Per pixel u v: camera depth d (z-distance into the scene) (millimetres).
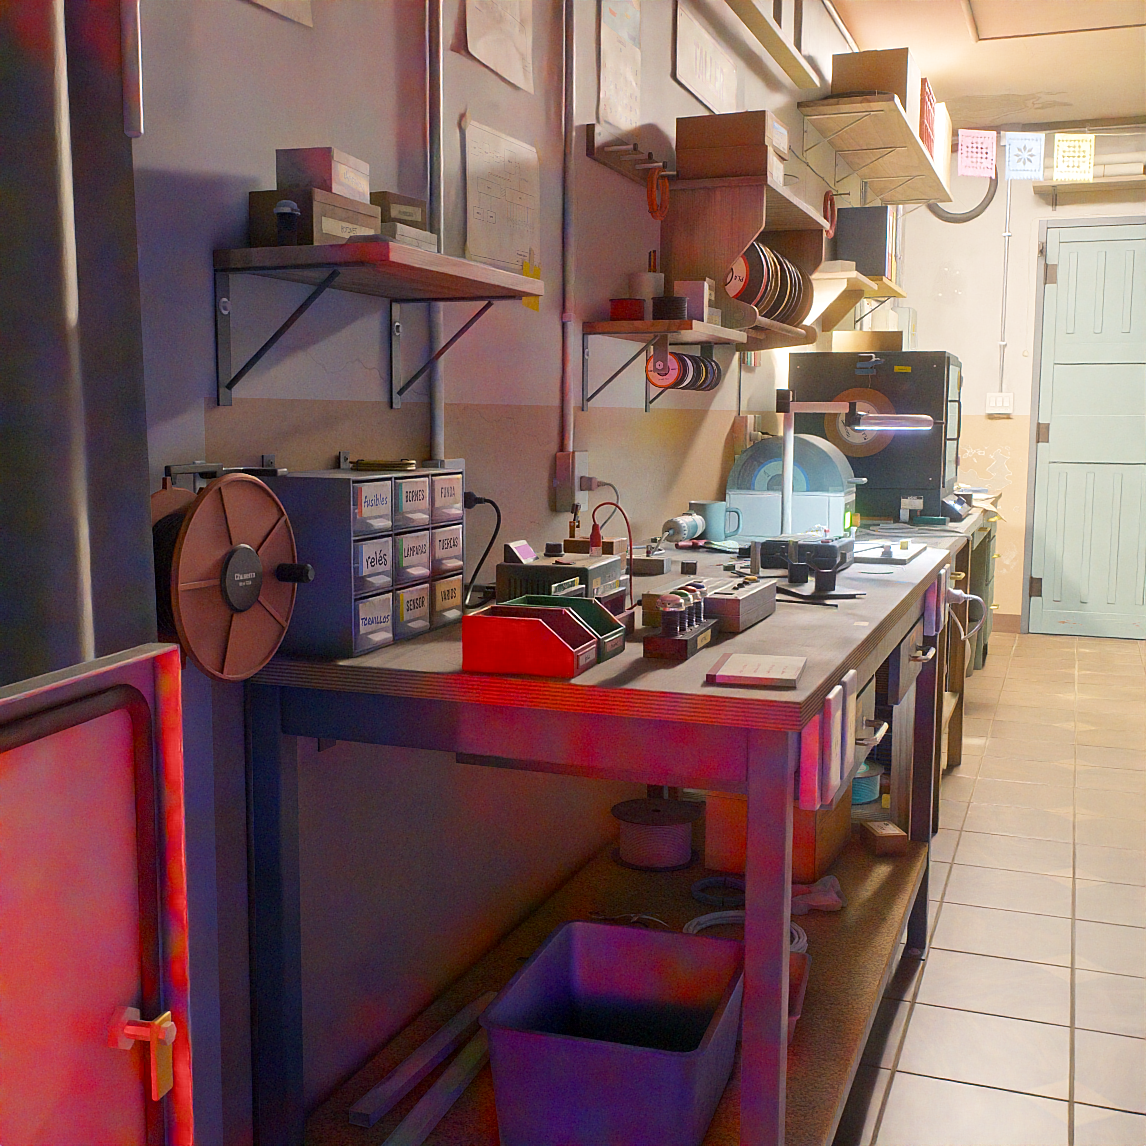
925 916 2802
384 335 1826
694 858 2661
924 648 2370
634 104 2765
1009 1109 2173
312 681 1468
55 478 1074
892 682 2179
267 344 1455
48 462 1069
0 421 1060
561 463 2444
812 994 2044
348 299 1732
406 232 1685
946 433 3856
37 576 1076
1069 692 5486
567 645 1379
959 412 3842
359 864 1830
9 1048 613
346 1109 1698
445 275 1522
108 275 1167
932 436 3859
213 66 1444
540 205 2323
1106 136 6585
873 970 2134
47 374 1061
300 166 1503
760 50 3788
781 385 4266
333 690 1482
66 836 650
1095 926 2959
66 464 1080
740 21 3561
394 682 1431
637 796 3019
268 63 1540
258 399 1553
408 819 1961
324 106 1656
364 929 1852
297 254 1418
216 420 1479
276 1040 1556
